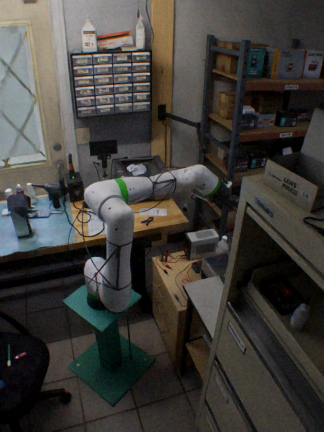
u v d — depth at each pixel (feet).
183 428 5.338
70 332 7.088
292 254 1.819
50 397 5.514
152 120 7.604
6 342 5.006
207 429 3.865
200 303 4.572
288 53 6.264
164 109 7.537
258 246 2.517
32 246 5.571
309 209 1.813
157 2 6.216
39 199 6.947
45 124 6.943
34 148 7.166
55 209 6.609
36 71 6.293
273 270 2.631
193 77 7.415
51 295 8.025
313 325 2.290
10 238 5.751
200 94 7.704
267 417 2.336
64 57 6.232
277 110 7.896
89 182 7.990
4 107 6.486
